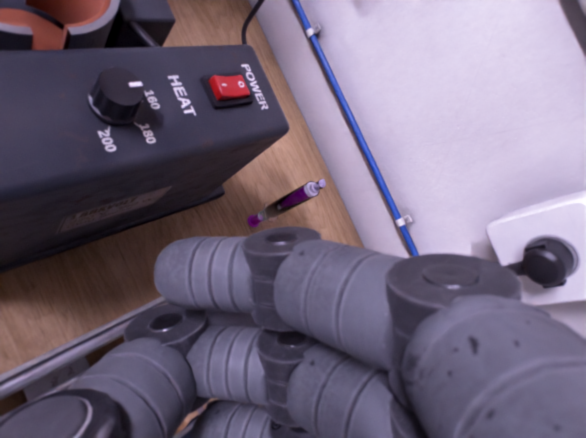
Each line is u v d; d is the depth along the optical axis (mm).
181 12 457
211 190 354
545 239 323
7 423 98
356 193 509
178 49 233
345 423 106
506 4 332
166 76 222
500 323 65
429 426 66
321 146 526
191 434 154
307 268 105
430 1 373
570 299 327
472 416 57
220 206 411
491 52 351
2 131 166
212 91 235
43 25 334
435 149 415
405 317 81
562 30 311
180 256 127
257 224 429
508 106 354
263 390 129
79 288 312
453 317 72
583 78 311
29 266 296
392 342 87
